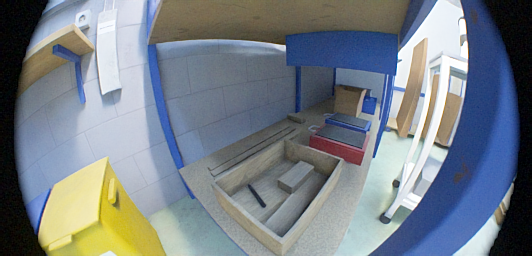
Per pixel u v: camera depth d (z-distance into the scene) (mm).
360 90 1296
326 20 388
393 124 1488
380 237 462
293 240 317
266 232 287
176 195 753
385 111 883
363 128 801
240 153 776
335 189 530
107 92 350
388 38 365
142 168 573
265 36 693
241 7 295
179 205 731
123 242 191
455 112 707
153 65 470
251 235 376
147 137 574
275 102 1245
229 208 404
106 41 275
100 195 197
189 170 676
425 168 425
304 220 319
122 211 292
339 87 1312
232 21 403
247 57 904
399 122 1364
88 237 102
